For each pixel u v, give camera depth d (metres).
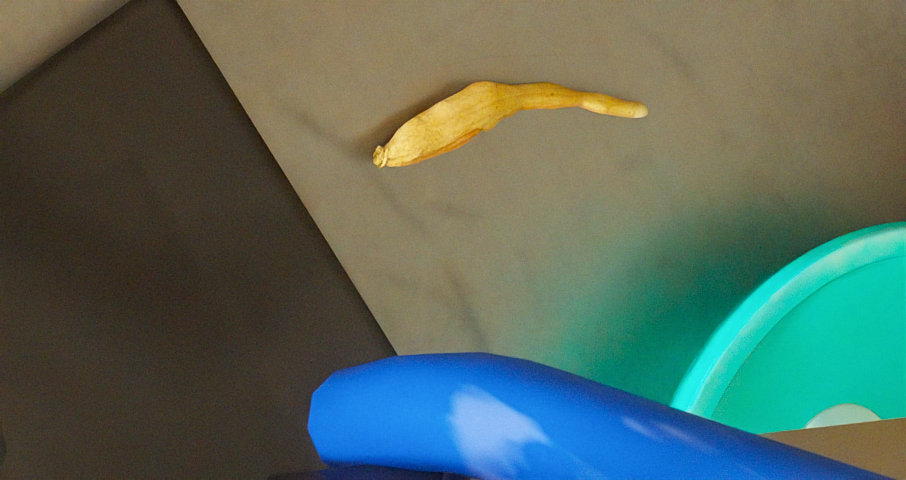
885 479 0.120
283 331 0.279
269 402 0.280
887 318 0.311
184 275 0.271
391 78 0.287
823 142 0.326
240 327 0.276
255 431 0.279
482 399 0.139
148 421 0.271
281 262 0.277
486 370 0.141
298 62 0.280
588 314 0.310
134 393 0.270
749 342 0.298
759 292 0.300
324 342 0.282
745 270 0.322
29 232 0.259
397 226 0.291
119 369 0.268
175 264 0.270
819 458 0.124
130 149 0.264
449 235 0.296
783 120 0.321
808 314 0.303
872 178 0.332
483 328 0.301
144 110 0.264
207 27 0.273
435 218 0.294
